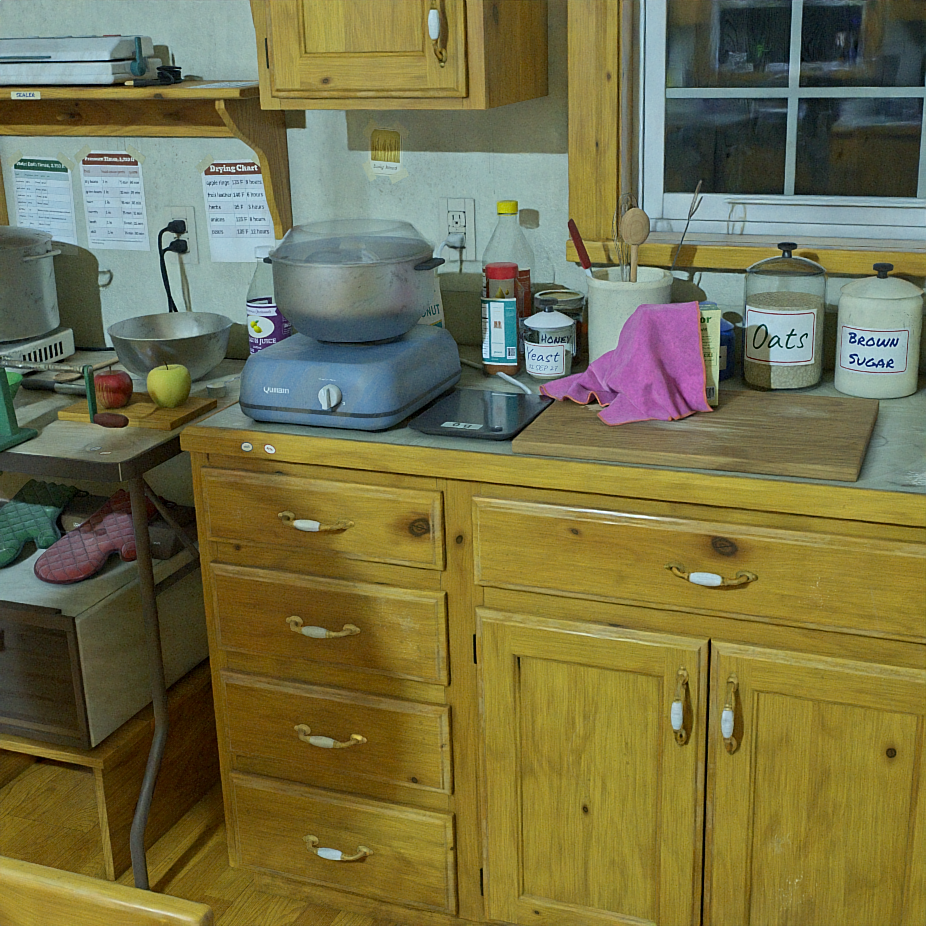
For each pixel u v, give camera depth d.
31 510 2.784
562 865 2.191
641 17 2.434
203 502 2.249
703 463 1.920
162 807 2.735
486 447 2.047
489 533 2.048
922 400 2.212
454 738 2.208
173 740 2.750
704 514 1.936
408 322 2.200
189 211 2.800
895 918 2.004
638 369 2.079
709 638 1.987
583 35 2.388
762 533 1.898
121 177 2.839
